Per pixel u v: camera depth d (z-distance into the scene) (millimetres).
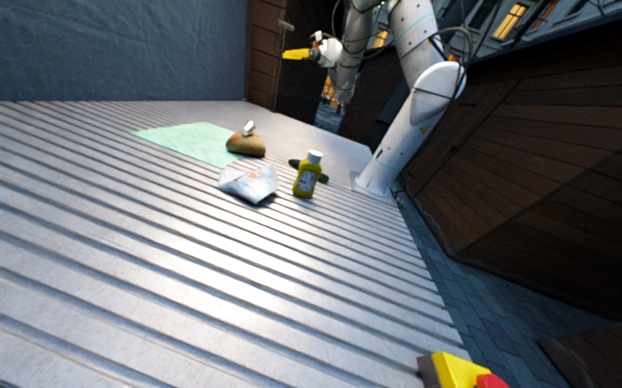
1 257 194
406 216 2439
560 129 1365
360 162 982
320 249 348
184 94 910
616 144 1071
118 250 237
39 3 435
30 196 271
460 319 1289
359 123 4820
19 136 354
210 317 211
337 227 434
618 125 1091
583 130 1236
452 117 2703
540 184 1358
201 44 898
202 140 586
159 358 168
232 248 290
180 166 444
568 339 1183
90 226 250
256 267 287
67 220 248
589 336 1112
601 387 1019
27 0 419
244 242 310
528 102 1682
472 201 1865
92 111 531
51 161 326
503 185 1621
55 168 320
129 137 474
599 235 1379
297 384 182
